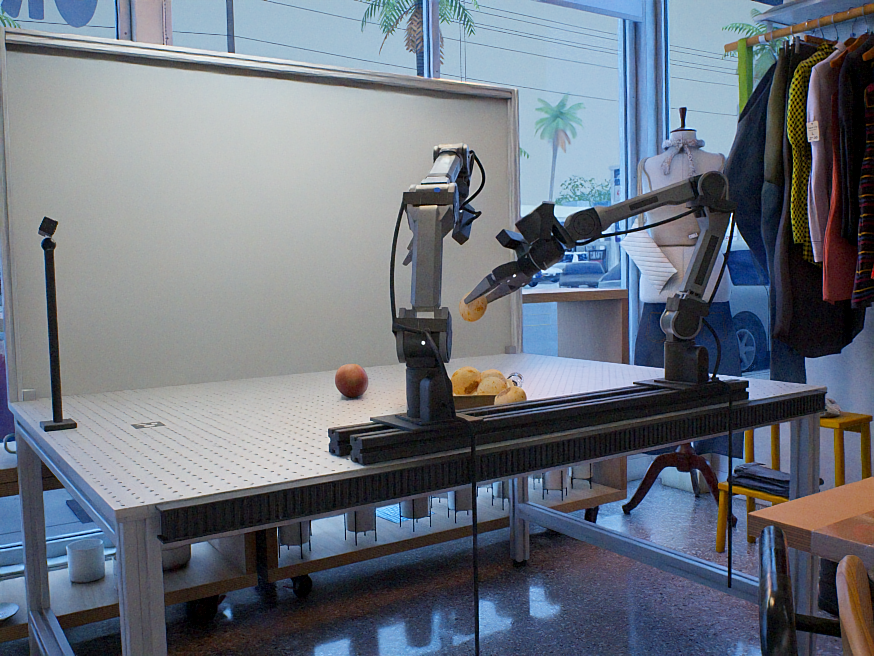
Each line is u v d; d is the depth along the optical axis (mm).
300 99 2376
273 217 2346
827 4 2826
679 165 3250
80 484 1237
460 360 2656
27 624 2114
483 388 1712
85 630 2388
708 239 1692
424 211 1424
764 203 2855
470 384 1730
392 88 2542
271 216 2343
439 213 1424
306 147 2393
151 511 1069
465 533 2854
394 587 2678
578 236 1673
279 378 2310
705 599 2513
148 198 2153
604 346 3295
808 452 1902
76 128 2048
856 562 665
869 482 974
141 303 2154
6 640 2088
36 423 1676
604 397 1637
